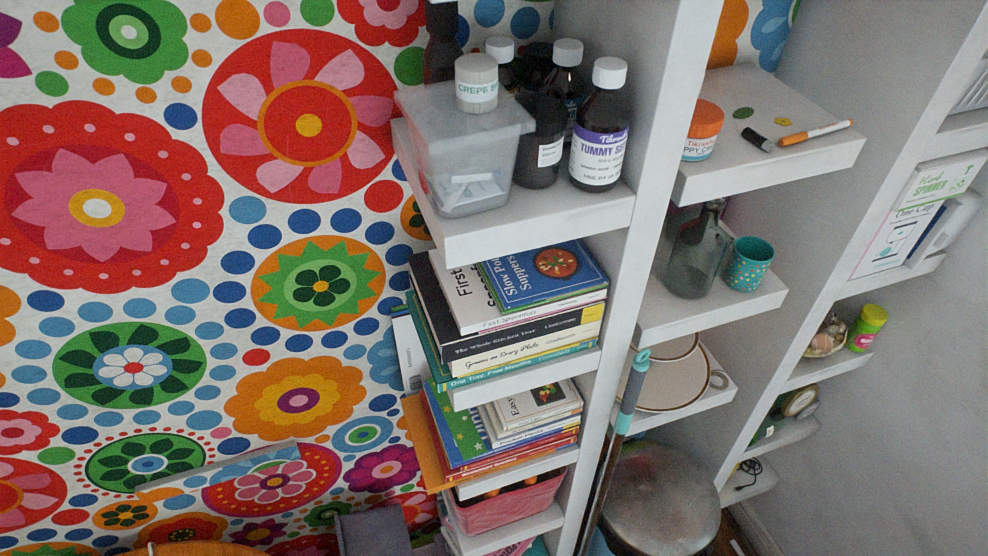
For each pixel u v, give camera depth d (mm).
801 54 998
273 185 868
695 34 606
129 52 691
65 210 788
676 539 1351
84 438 1074
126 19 668
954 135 889
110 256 854
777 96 938
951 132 881
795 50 1008
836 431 1534
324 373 1181
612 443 1141
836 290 1090
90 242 829
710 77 982
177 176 809
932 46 795
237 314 1005
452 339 818
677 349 1205
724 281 1078
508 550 1554
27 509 1146
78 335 924
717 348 1421
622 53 694
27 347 907
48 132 718
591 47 760
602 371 993
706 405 1282
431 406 1125
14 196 754
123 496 1219
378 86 823
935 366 1231
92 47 675
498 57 757
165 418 1111
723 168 792
